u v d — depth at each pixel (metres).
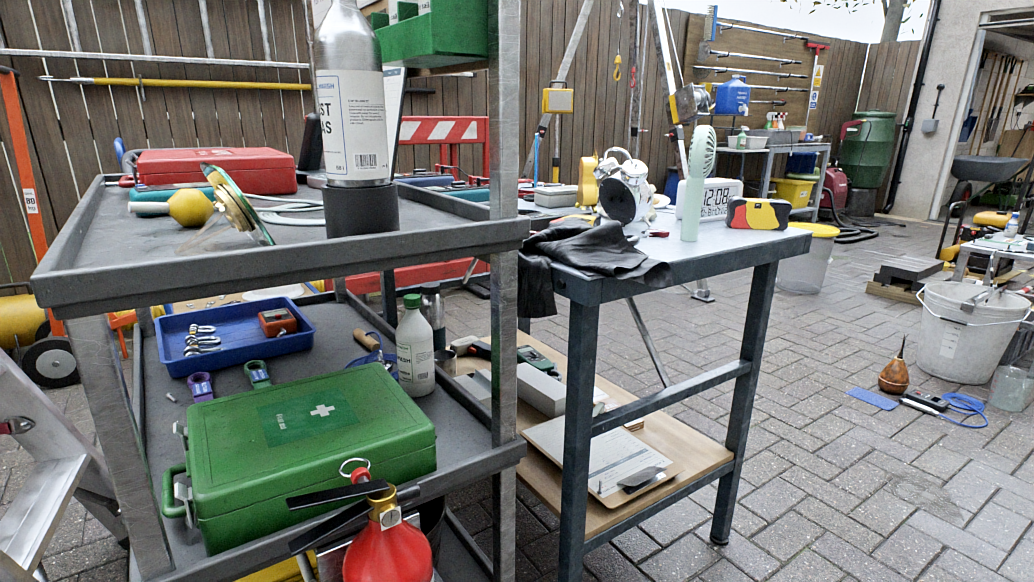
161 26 2.395
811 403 1.990
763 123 5.069
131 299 0.487
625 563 1.272
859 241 4.620
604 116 3.988
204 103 2.569
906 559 1.287
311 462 0.665
